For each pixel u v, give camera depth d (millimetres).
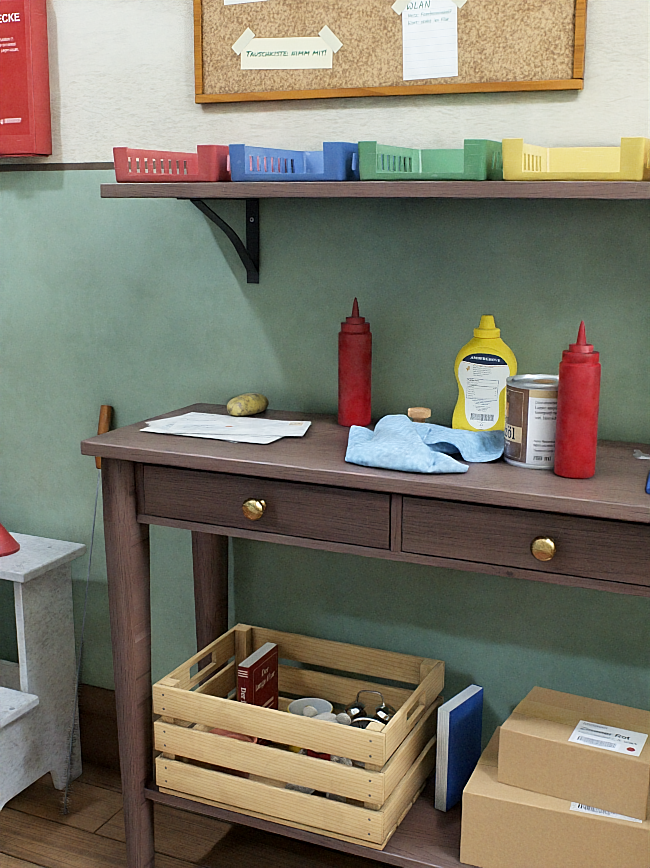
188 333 1968
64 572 2092
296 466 1499
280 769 1650
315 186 1506
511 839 1543
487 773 1607
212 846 1961
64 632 2109
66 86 1976
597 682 1770
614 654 1748
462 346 1755
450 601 1853
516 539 1423
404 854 1605
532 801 1530
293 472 1501
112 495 1672
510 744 1559
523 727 1562
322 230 1818
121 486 1661
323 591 1955
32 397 2150
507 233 1688
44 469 2173
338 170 1498
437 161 1693
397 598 1895
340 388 1750
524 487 1389
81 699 2232
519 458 1494
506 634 1821
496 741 1703
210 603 1957
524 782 1560
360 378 1734
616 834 1479
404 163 1735
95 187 1991
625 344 1645
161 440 1655
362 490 1509
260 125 1829
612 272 1632
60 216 2037
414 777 1722
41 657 2049
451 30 1651
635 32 1551
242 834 1999
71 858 1919
